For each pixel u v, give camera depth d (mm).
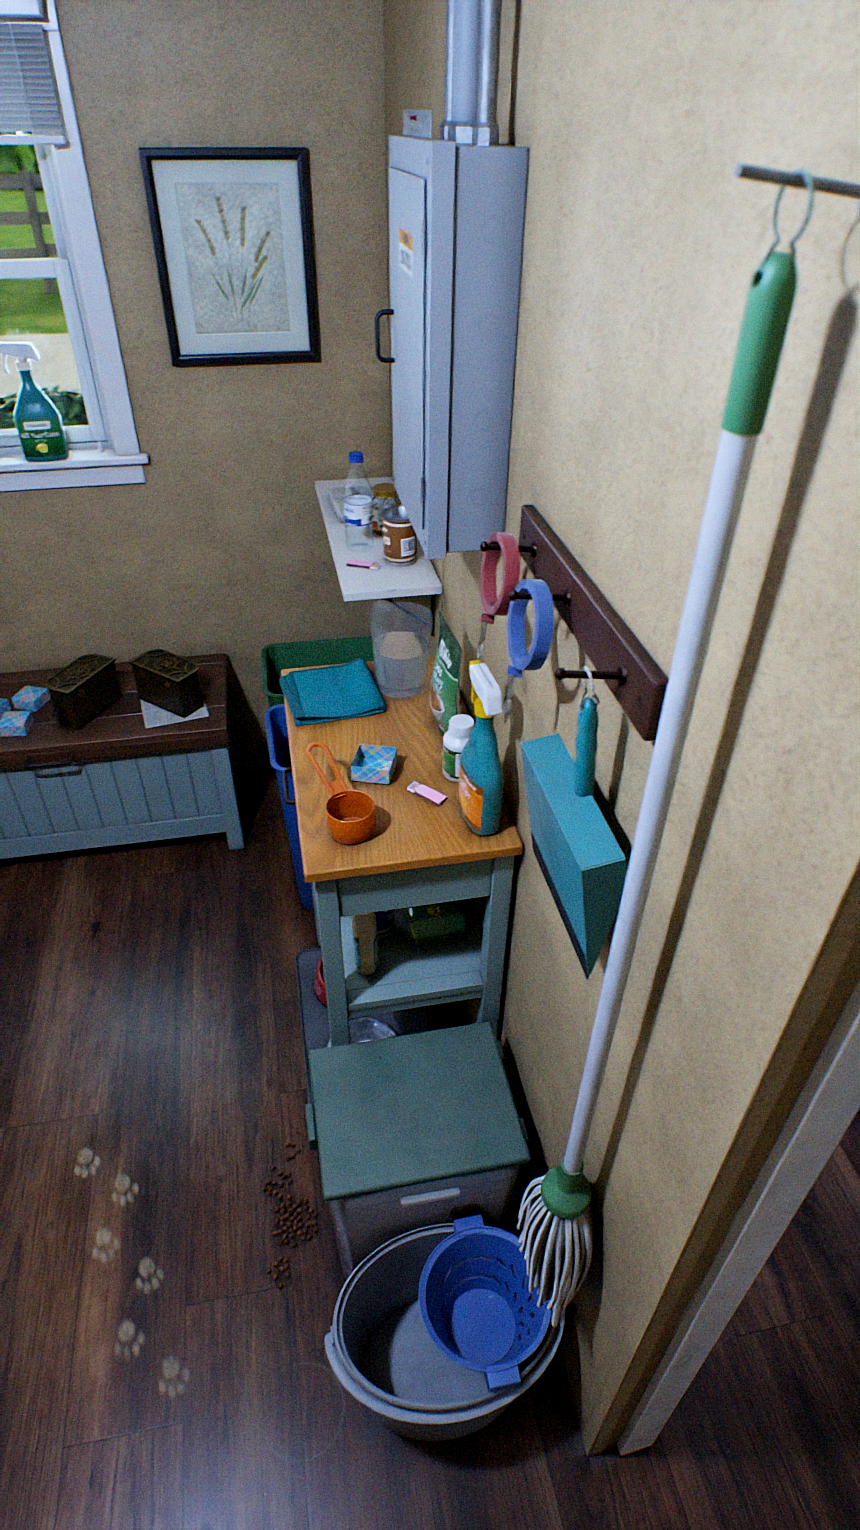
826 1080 709
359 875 1348
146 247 1928
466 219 1034
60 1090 1938
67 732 2248
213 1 1694
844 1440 1435
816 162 518
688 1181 887
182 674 2265
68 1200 1743
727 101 601
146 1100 1922
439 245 1041
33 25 1636
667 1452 1422
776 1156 801
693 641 627
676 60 661
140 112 1779
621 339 820
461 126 1084
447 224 1029
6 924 2327
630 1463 1410
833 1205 1752
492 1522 1348
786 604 604
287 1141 1851
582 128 850
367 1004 1583
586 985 1153
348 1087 1497
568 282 935
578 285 908
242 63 1763
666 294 723
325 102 1830
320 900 1386
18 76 1675
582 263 891
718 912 757
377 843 1380
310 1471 1397
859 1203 1756
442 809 1448
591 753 908
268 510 2355
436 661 1564
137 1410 1460
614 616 894
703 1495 1376
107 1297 1600
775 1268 1655
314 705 1667
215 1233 1696
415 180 1058
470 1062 1539
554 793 959
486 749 1315
